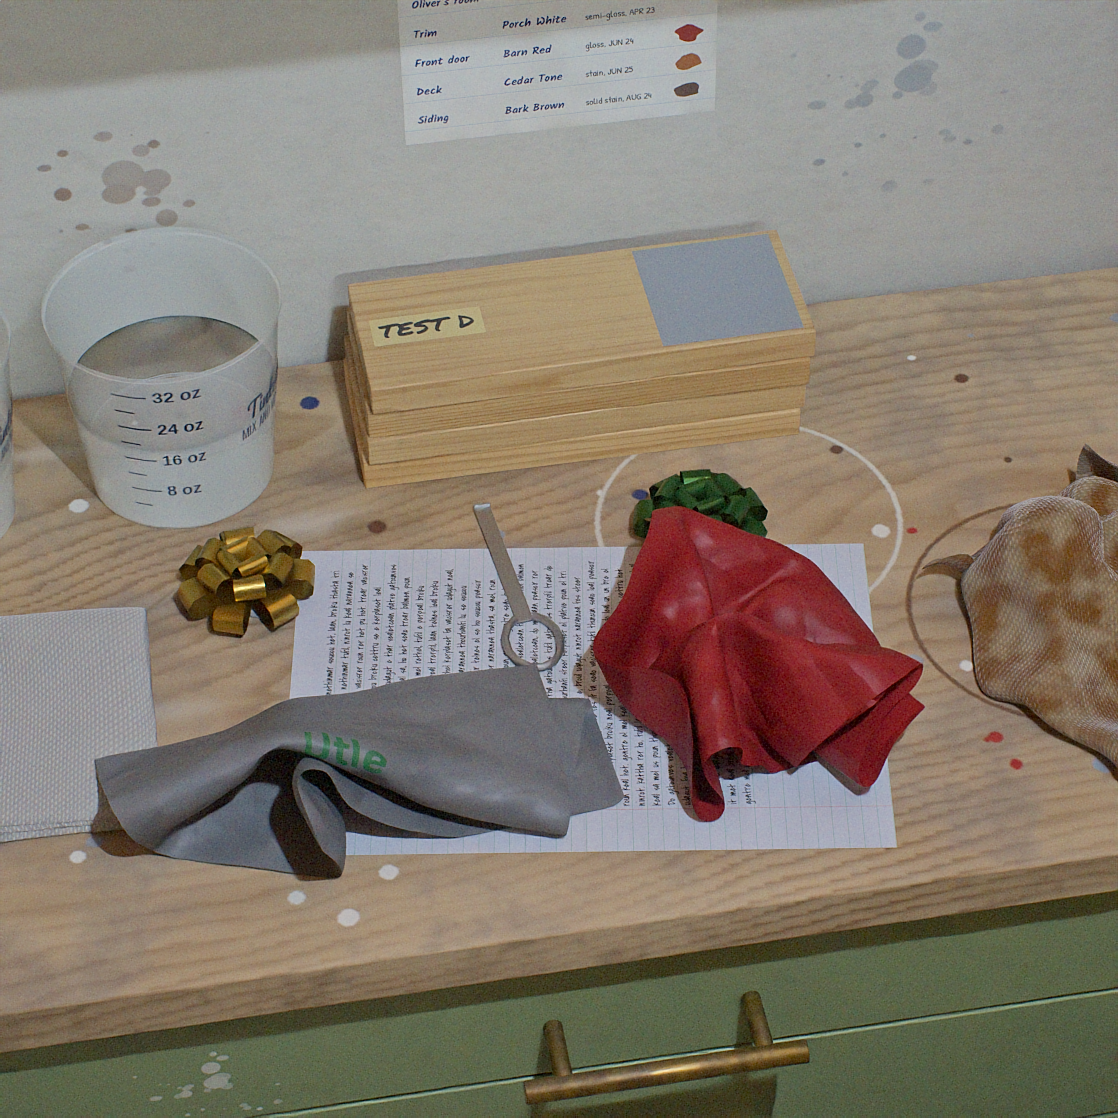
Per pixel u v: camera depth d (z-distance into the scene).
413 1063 1.538
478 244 1.734
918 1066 1.615
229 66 1.624
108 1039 1.483
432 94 1.659
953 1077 1.627
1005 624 1.584
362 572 1.631
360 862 1.488
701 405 1.681
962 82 1.716
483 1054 1.543
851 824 1.502
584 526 1.656
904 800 1.514
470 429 1.661
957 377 1.741
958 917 1.534
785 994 1.553
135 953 1.449
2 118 1.621
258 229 1.700
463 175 1.700
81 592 1.623
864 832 1.499
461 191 1.707
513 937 1.455
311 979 1.447
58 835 1.501
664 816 1.507
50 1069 1.490
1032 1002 1.597
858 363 1.751
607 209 1.733
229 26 1.607
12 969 1.443
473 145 1.687
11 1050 1.444
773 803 1.513
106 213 1.675
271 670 1.581
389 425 1.650
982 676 1.567
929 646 1.590
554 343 1.655
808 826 1.502
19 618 1.588
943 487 1.676
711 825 1.503
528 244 1.740
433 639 1.595
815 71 1.693
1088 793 1.517
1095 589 1.571
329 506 1.669
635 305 1.677
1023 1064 1.631
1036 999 1.598
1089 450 1.634
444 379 1.634
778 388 1.684
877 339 1.766
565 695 1.566
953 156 1.751
